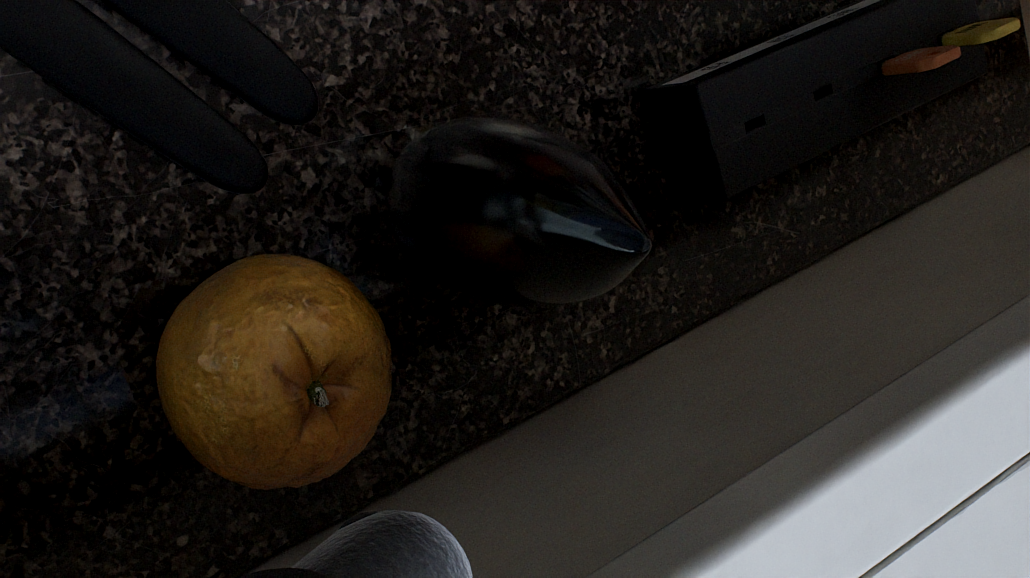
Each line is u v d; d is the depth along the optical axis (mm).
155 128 334
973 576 287
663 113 423
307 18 363
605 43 420
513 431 418
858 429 275
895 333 395
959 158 524
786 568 254
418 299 392
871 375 370
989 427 285
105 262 339
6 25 312
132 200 341
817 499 257
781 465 270
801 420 356
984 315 387
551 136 325
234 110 354
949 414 277
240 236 358
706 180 418
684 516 261
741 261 463
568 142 324
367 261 381
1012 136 541
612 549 317
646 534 319
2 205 323
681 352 441
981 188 516
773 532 251
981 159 531
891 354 380
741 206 461
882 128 497
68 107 329
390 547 153
